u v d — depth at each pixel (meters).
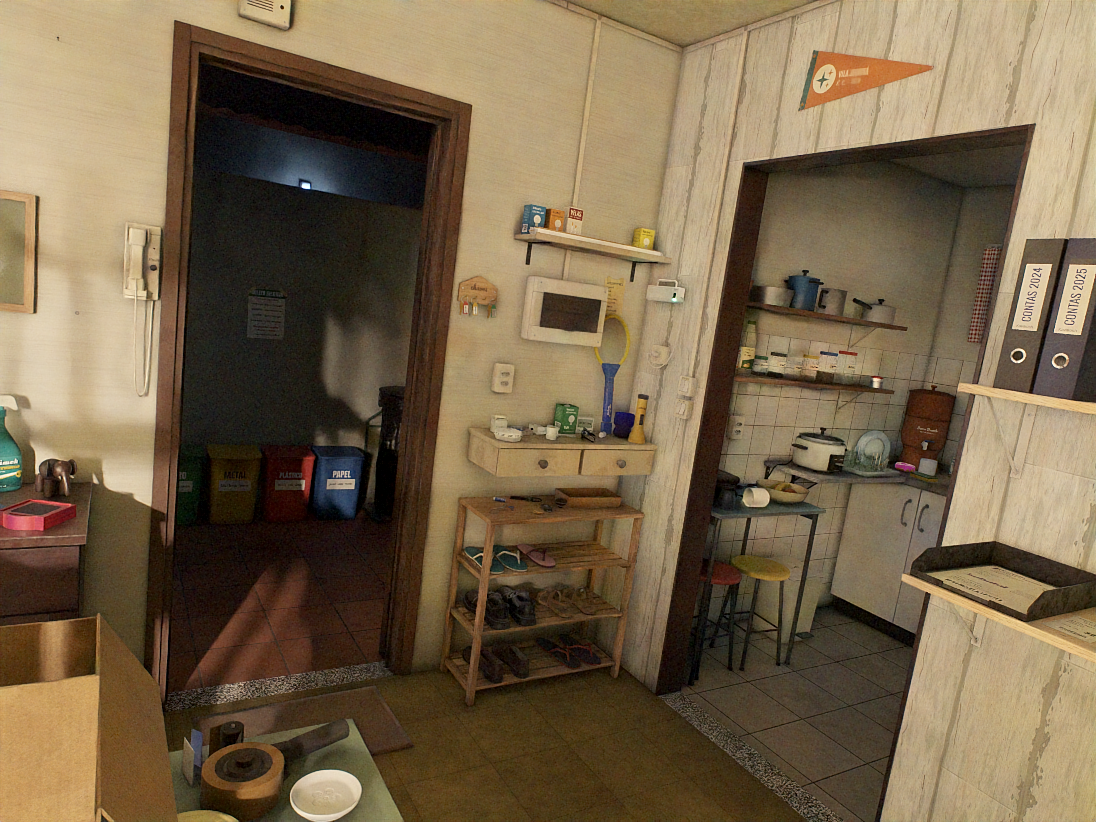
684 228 2.893
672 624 2.903
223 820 0.882
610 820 2.183
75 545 1.773
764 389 3.567
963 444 1.919
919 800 1.993
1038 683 1.750
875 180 3.674
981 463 1.880
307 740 1.078
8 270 1.965
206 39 2.087
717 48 2.764
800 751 2.683
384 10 2.326
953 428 4.081
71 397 2.103
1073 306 1.452
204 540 3.934
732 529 3.651
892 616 3.809
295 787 1.004
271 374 4.487
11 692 0.554
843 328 3.777
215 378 4.329
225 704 2.501
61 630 0.931
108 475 2.191
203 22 2.085
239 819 0.942
